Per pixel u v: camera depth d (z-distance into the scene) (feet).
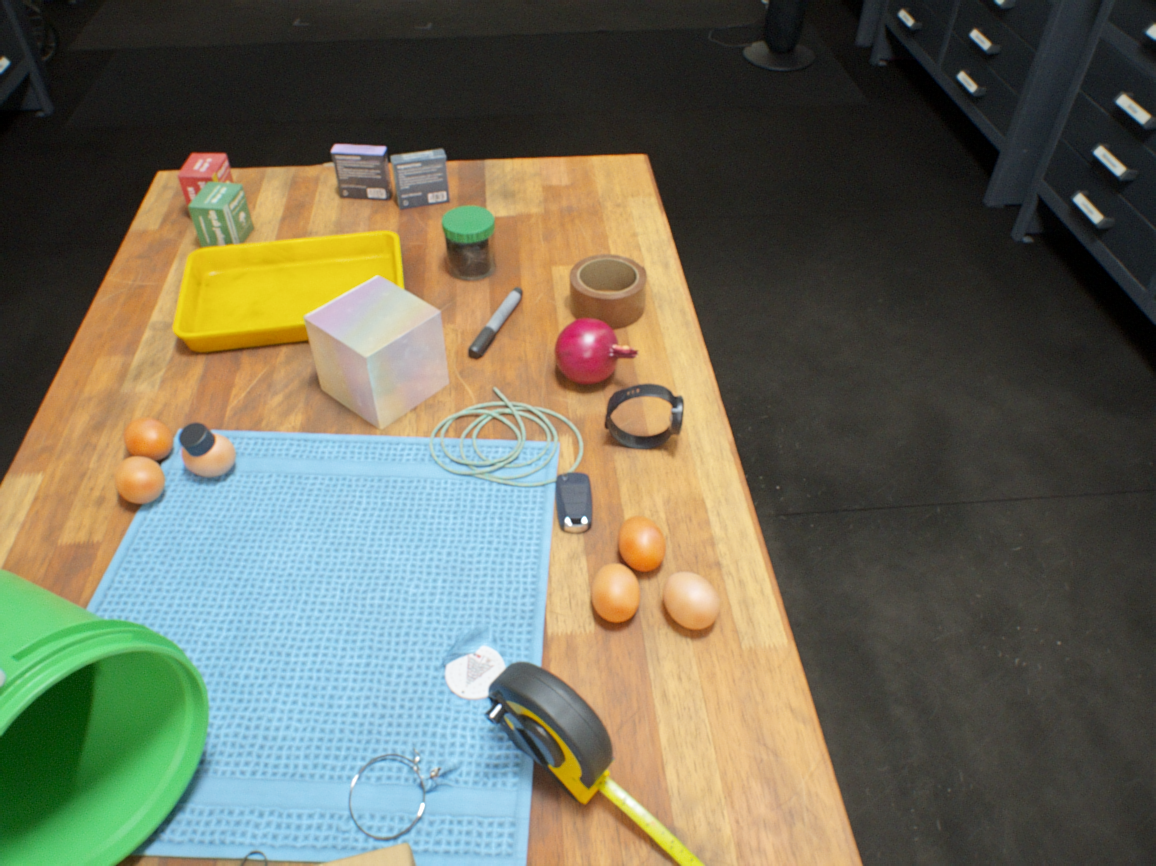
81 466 3.058
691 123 11.072
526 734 2.189
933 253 9.039
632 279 3.713
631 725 2.399
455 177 4.510
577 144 10.644
